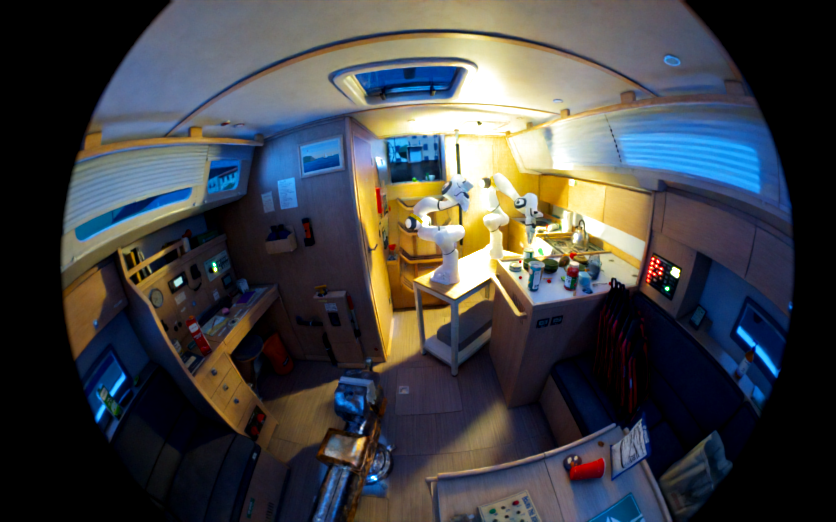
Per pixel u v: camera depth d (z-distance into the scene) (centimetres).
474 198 283.6
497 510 37.2
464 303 282.9
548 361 124.8
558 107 106.7
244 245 152.5
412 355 206.2
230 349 100.4
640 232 120.7
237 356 126.5
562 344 120.0
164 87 16.7
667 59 18.1
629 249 150.0
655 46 17.1
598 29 24.2
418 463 108.4
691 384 48.5
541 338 116.3
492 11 30.0
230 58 26.4
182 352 75.5
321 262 161.6
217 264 136.3
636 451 31.2
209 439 60.9
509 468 52.3
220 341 95.2
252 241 151.8
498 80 79.0
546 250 198.0
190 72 20.3
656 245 91.8
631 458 31.1
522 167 261.9
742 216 26.1
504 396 150.4
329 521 46.3
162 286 77.2
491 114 147.0
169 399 53.6
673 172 59.0
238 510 32.6
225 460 54.3
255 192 137.8
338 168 137.2
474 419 138.1
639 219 120.1
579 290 117.9
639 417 67.1
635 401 70.6
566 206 222.6
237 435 72.9
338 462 75.9
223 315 120.9
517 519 32.6
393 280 267.0
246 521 31.3
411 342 223.5
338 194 144.2
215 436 65.0
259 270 161.4
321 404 150.7
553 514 31.3
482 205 287.3
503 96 101.8
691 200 58.7
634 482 27.5
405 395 163.3
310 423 132.0
